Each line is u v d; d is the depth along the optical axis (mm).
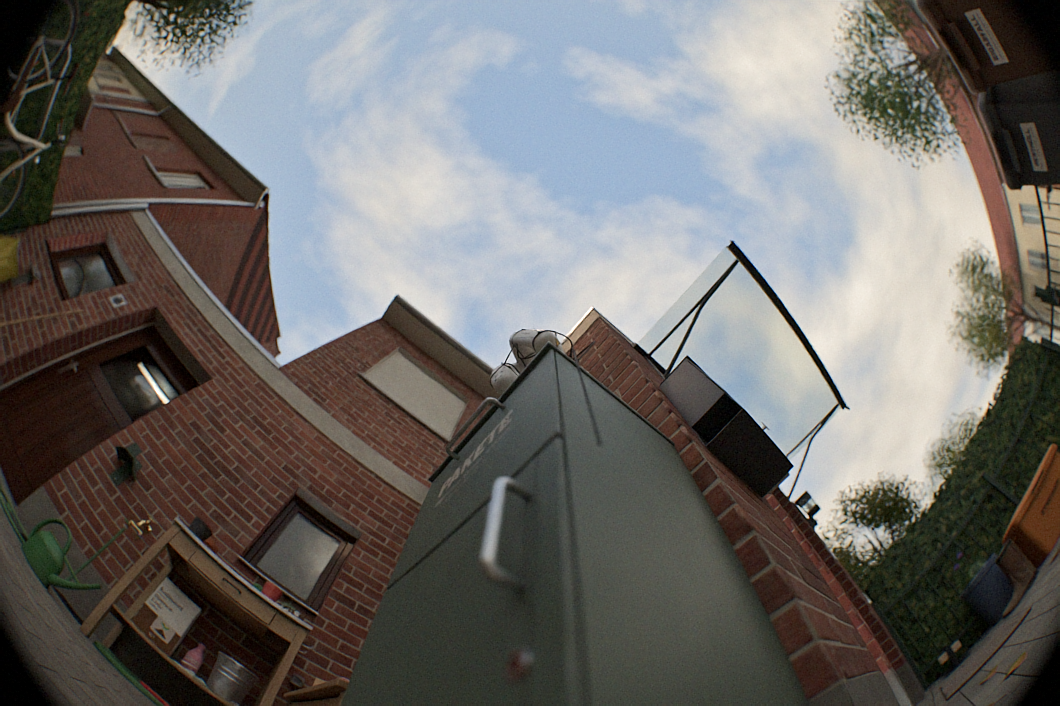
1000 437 812
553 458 364
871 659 284
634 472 471
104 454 893
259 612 938
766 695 173
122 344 1535
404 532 2460
